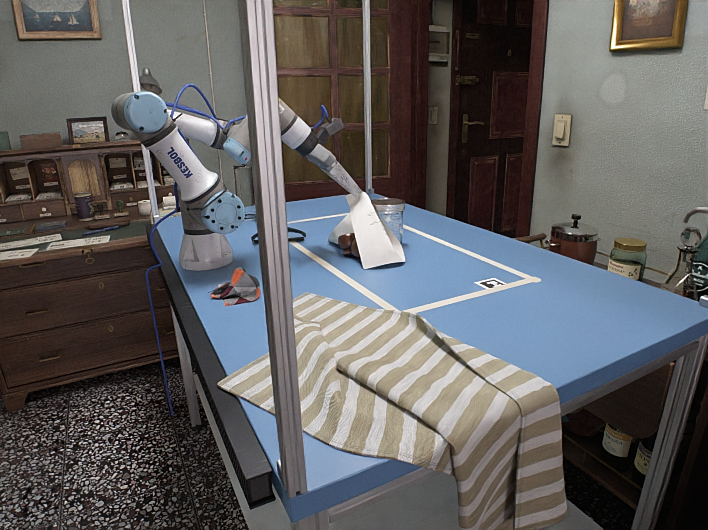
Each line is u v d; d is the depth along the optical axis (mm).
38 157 1915
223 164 2541
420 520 1152
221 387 647
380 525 1141
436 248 1216
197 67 2343
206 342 778
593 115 1583
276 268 391
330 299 917
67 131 2156
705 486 1124
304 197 2470
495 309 866
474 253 1171
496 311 858
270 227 373
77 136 2075
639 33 1386
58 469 1629
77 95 2133
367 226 1110
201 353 744
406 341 755
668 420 921
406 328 796
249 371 681
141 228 1830
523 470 611
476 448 553
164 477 1599
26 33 1966
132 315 2078
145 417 1913
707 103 1254
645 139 1437
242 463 515
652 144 1420
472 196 3427
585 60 1570
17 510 1450
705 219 1319
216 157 2513
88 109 2171
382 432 548
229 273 1076
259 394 627
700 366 870
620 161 1526
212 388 653
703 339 842
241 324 832
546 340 752
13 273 1811
